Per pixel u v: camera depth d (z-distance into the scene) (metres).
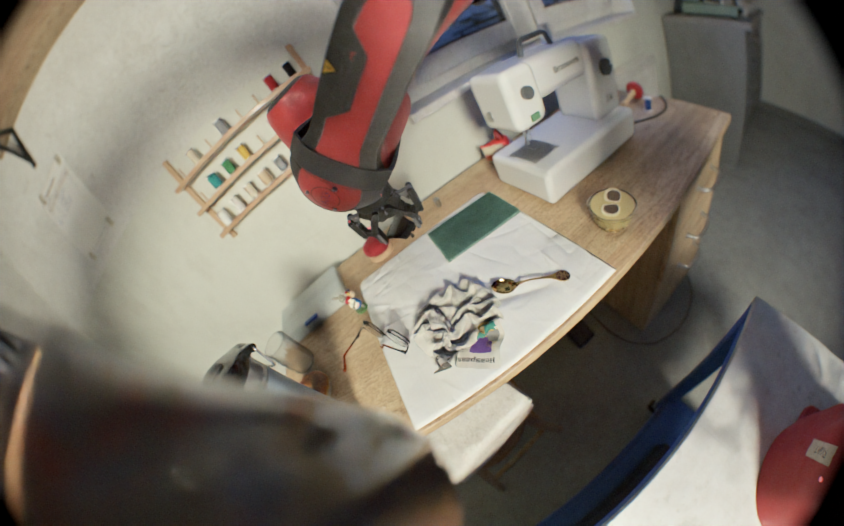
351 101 0.157
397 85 0.147
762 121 0.731
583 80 0.418
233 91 0.472
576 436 0.726
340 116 0.169
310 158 0.202
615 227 0.364
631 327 0.848
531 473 0.720
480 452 0.435
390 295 0.575
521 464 0.761
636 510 0.150
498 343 0.370
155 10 0.259
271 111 0.254
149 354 0.688
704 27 0.488
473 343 0.391
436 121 0.704
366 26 0.113
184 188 0.513
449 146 0.759
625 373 0.761
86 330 0.518
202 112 0.463
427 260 0.588
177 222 0.561
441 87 0.750
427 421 0.351
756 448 0.090
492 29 0.682
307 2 0.418
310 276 0.811
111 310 0.552
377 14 0.107
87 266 0.455
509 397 0.474
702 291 0.714
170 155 0.474
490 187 0.649
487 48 0.717
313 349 0.589
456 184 0.742
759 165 0.689
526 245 0.471
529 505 0.642
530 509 0.630
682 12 0.604
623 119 0.440
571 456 0.689
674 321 0.742
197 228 0.596
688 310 0.719
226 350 0.821
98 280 0.493
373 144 0.191
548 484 0.663
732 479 0.093
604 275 0.348
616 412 0.696
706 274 0.733
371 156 0.203
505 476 0.758
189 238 0.597
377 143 0.191
